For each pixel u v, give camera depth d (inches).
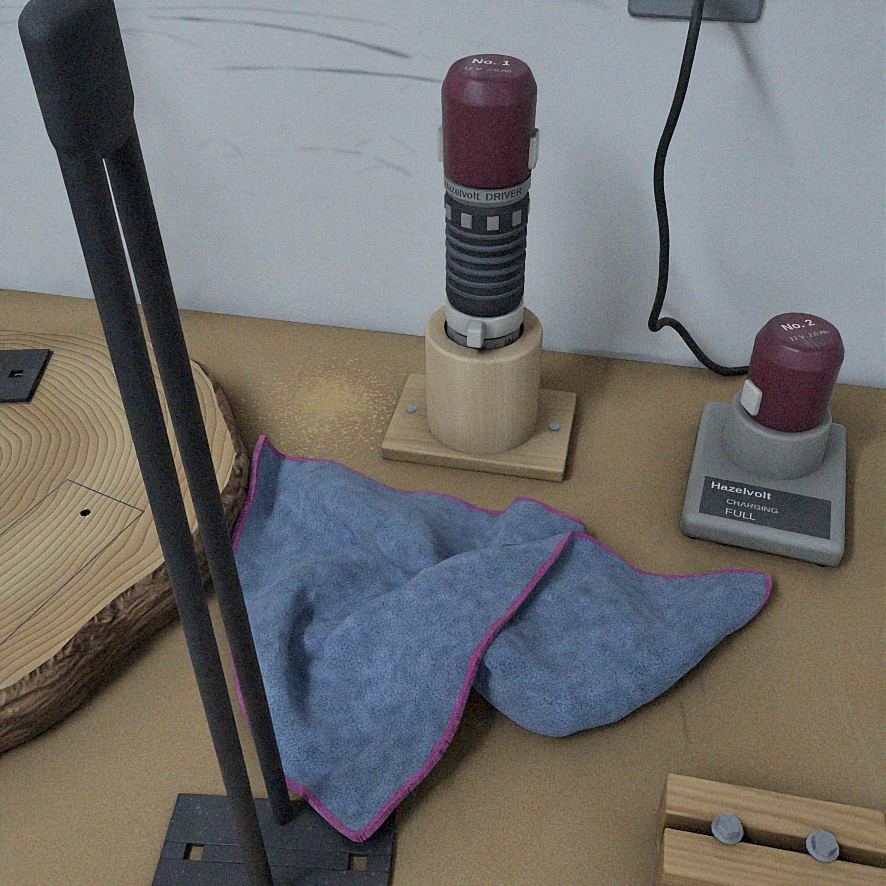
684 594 23.17
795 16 24.41
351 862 18.72
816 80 25.27
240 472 24.90
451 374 25.51
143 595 21.95
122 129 9.23
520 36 26.09
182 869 18.48
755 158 26.89
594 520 25.66
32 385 27.27
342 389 30.01
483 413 26.01
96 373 27.93
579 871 18.56
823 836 17.38
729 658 22.28
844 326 29.59
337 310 33.08
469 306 24.59
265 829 19.07
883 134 25.79
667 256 25.41
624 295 30.46
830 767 20.18
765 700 21.42
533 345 25.46
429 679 20.32
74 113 8.59
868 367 30.31
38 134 31.08
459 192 22.70
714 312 30.19
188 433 12.34
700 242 28.80
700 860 17.33
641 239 29.13
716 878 17.09
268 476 26.13
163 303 11.08
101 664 21.35
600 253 29.70
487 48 26.47
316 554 24.50
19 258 34.47
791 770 20.14
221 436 25.78
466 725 20.99
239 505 24.65
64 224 33.13
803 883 17.01
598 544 23.85
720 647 22.51
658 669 20.96
